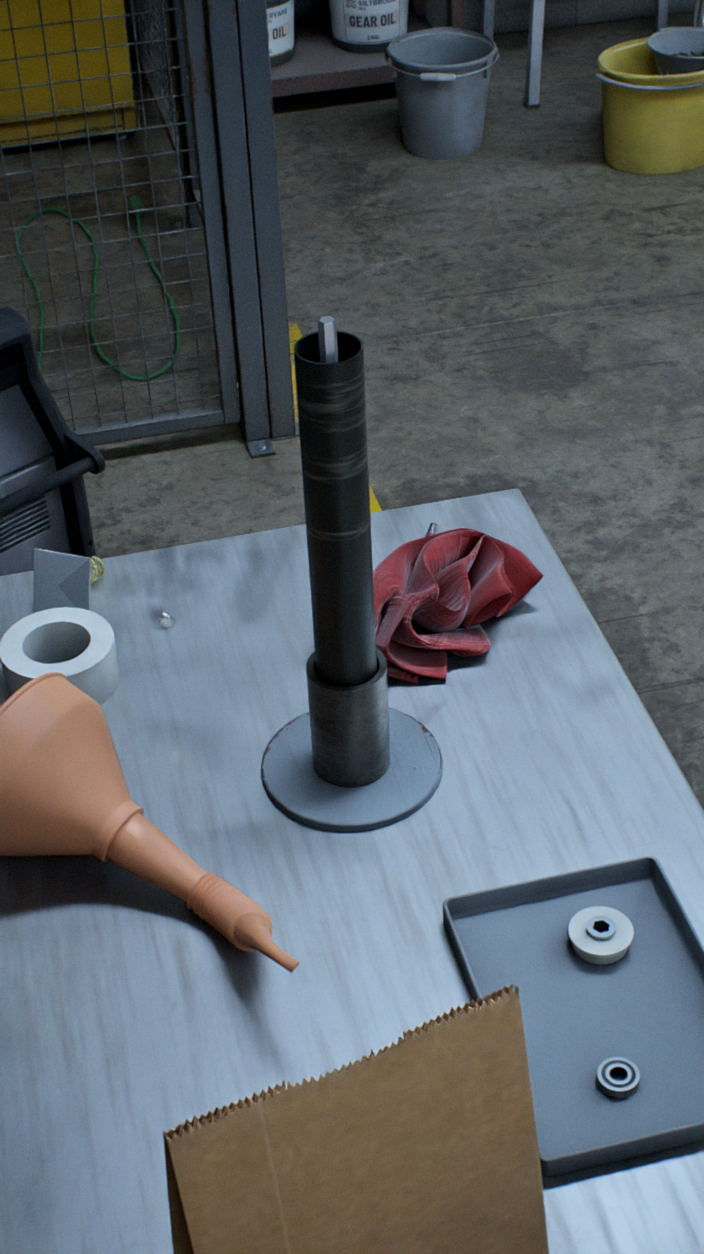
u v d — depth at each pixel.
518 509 1.736
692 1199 1.113
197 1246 0.785
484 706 1.503
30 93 4.539
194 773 1.450
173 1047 1.226
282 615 1.615
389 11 4.769
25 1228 1.114
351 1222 0.821
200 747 1.475
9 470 2.204
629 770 1.433
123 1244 1.103
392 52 4.491
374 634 1.354
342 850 1.373
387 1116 0.806
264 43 2.988
